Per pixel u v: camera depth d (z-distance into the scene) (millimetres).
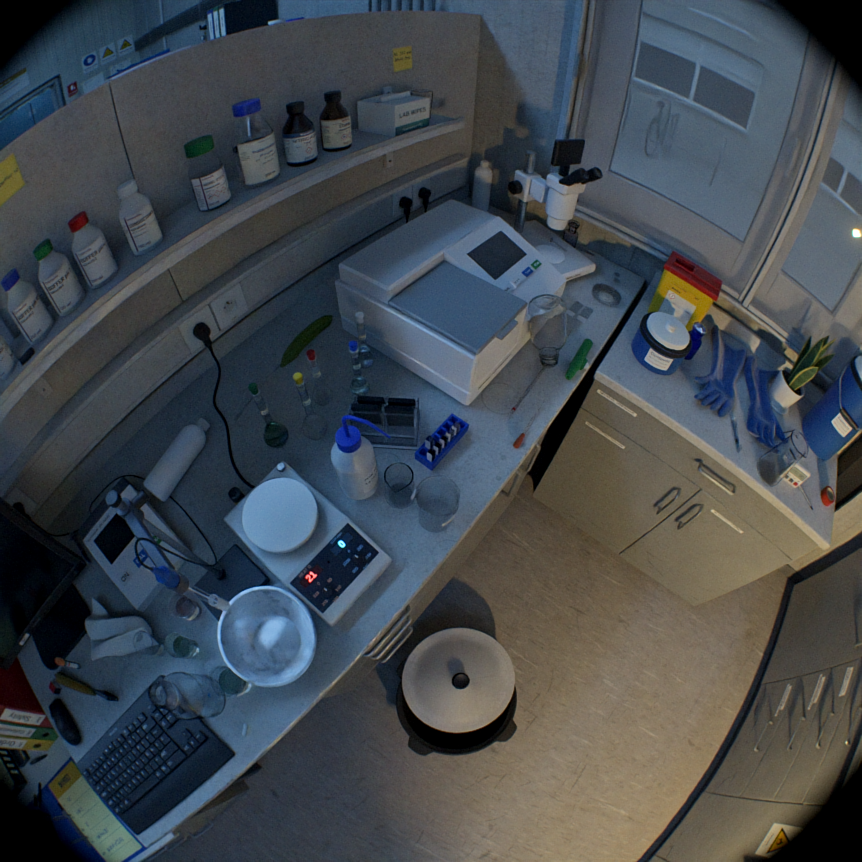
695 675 1298
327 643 650
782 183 636
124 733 474
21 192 354
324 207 1001
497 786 1116
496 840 968
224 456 845
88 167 449
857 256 555
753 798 596
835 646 790
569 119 937
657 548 1324
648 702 1262
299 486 705
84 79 1583
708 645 1366
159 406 898
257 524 663
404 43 784
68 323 490
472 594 1551
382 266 872
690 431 899
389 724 1264
